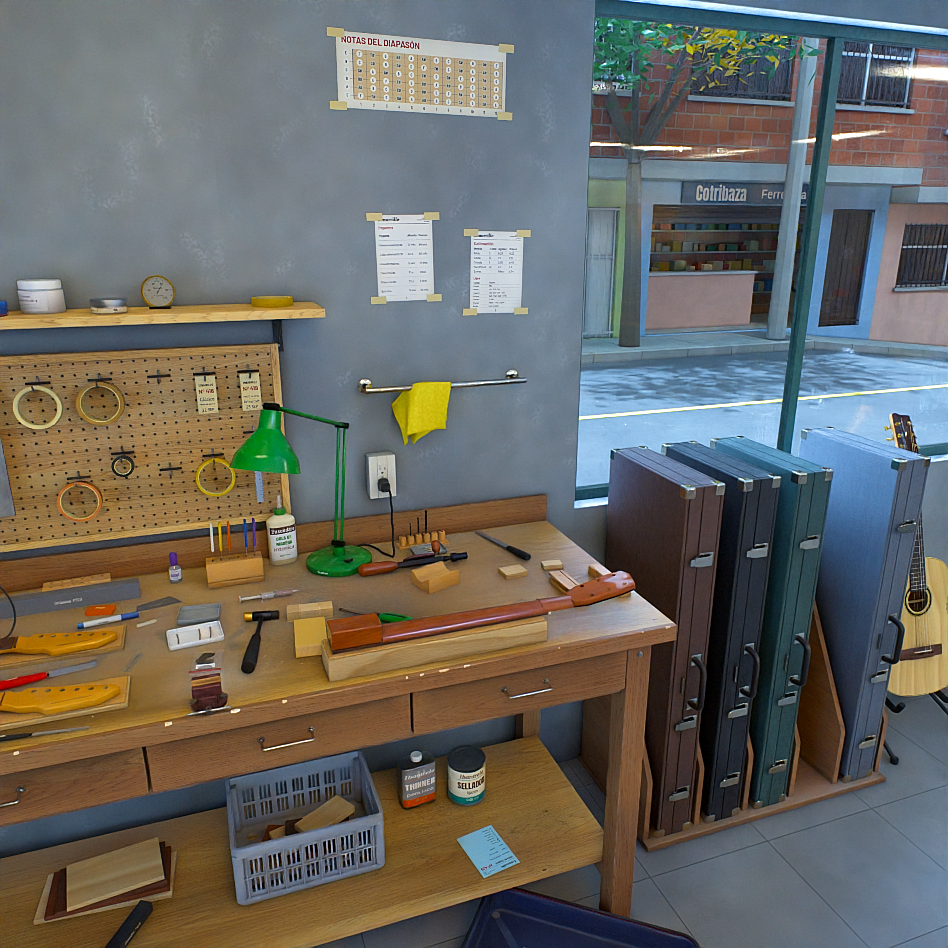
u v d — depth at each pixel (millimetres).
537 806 2161
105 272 1753
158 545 1952
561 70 1969
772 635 2234
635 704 1799
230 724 1414
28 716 1371
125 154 1700
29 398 1753
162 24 1655
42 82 1613
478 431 2181
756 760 2363
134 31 1641
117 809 2141
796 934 2000
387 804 2169
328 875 1900
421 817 2121
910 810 2426
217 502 1965
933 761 2648
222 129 1750
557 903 1977
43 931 1777
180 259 1797
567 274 2135
